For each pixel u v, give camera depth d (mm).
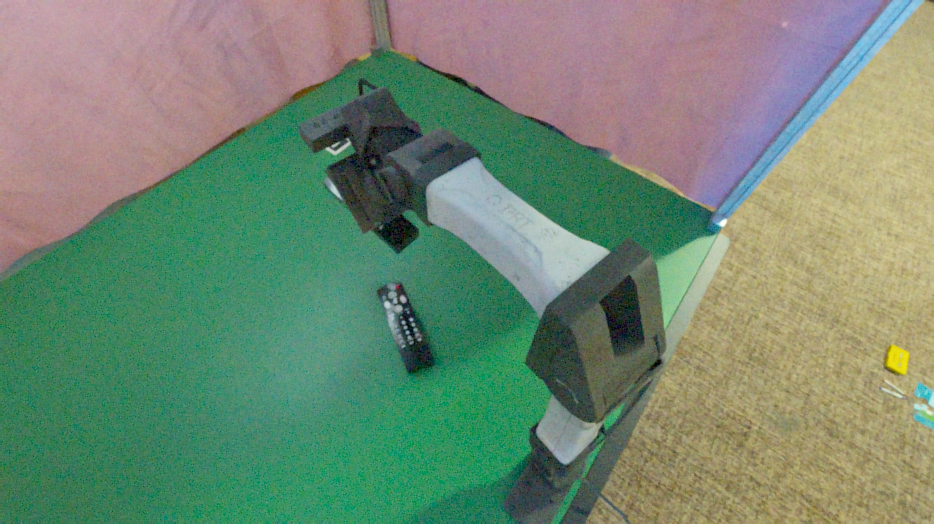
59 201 809
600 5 804
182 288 795
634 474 1403
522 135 1059
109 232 860
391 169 399
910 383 1604
